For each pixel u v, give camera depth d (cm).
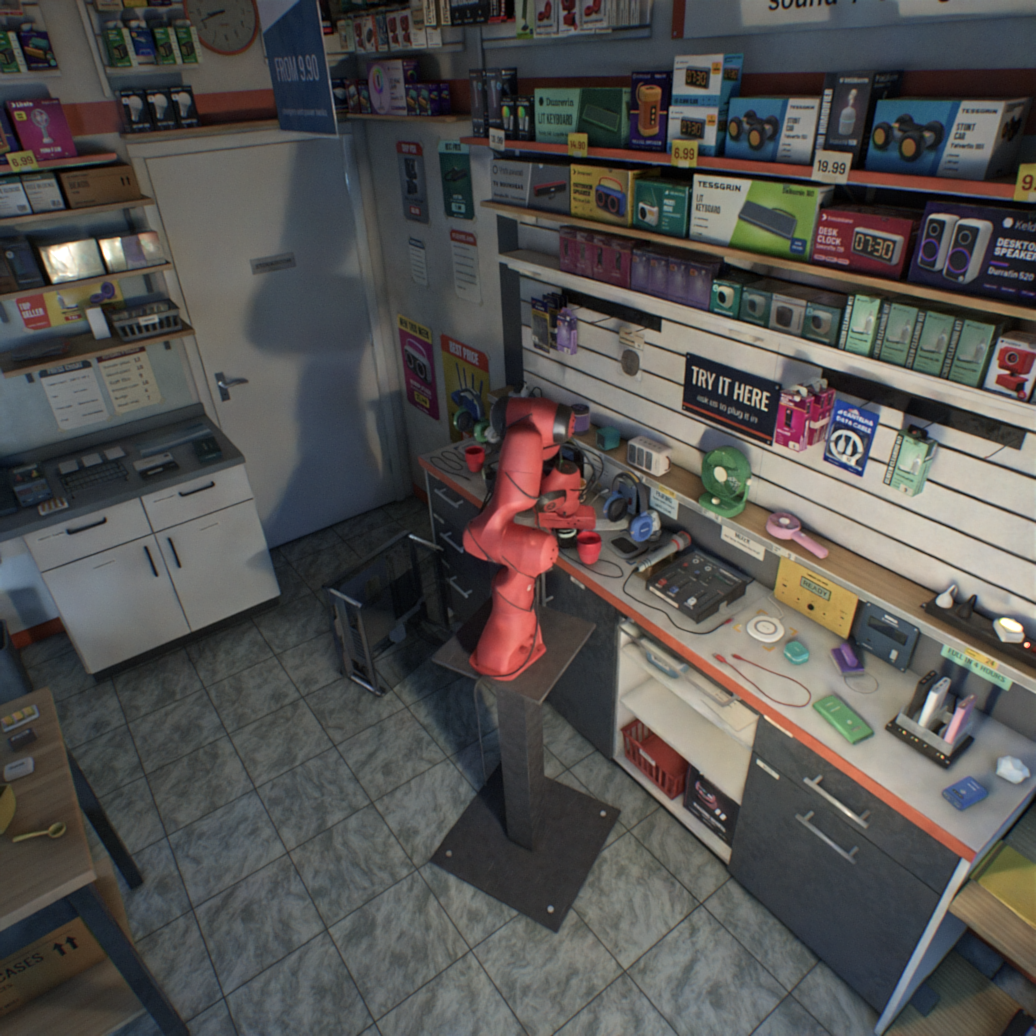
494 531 181.4
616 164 212.0
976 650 170.2
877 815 168.2
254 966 219.6
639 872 240.1
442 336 355.6
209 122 306.9
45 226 287.8
